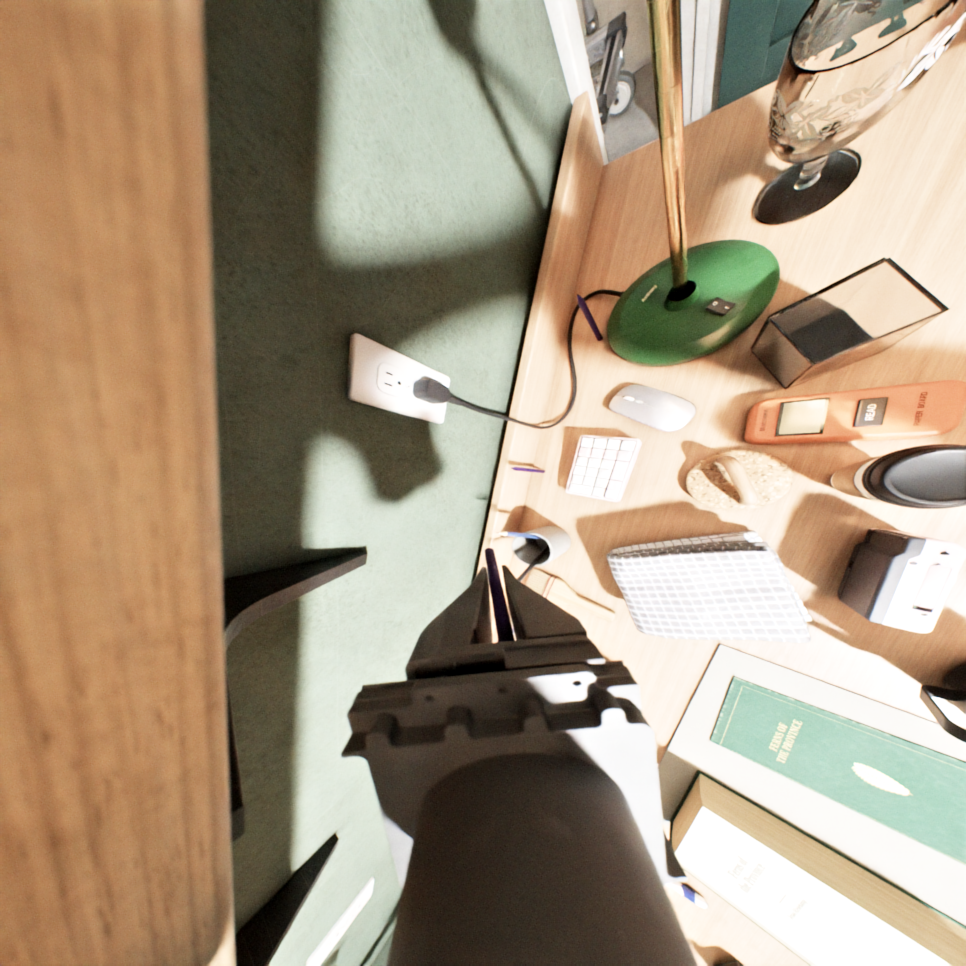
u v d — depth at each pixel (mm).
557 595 474
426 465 329
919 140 249
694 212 341
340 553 271
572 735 68
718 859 337
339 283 206
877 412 259
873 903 279
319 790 343
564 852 50
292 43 155
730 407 337
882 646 285
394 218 223
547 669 74
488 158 276
